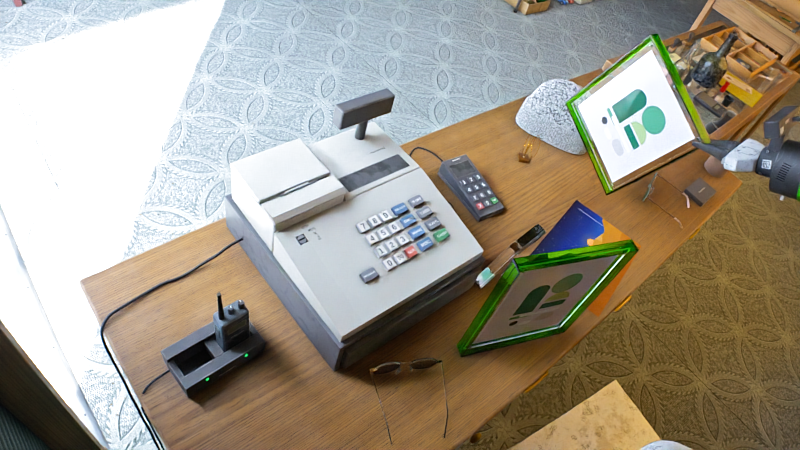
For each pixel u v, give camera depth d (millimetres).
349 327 890
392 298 944
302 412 900
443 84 3231
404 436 914
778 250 3001
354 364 981
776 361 2434
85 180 2192
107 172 2247
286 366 947
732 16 3366
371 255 971
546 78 3567
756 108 2011
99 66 2669
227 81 2810
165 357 852
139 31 2931
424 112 3010
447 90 3199
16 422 1023
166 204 2217
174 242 1053
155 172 2311
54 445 1206
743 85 2117
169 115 2553
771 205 3289
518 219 1318
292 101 2820
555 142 1529
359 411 925
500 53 3635
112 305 935
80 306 1837
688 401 2177
